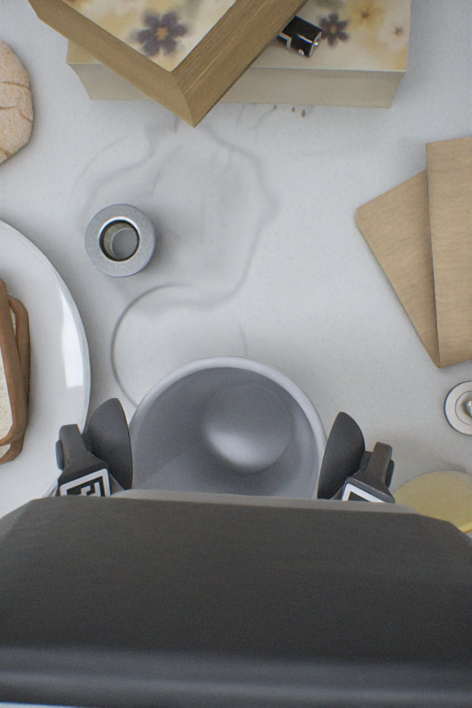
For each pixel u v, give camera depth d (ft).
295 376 1.086
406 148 1.052
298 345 1.084
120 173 1.113
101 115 1.115
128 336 1.120
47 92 1.126
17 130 1.090
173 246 1.106
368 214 1.048
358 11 0.928
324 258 1.074
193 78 0.759
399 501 0.998
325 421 1.082
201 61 0.749
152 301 1.113
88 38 0.841
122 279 1.118
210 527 0.169
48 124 1.127
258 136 1.082
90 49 0.884
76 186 1.124
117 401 0.751
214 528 0.169
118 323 1.120
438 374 1.057
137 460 0.798
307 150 1.072
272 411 1.068
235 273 1.094
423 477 1.033
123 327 1.121
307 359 1.083
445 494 0.898
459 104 1.040
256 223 1.087
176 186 1.102
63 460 0.726
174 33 0.738
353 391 1.075
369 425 1.073
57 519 0.167
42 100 1.127
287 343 1.086
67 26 0.864
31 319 1.102
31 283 1.087
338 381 1.077
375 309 1.066
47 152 1.129
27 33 1.127
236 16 0.746
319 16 0.935
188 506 0.182
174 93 0.781
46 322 1.090
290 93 1.042
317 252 1.076
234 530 0.168
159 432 0.903
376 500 0.651
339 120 1.064
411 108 1.049
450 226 0.961
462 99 1.039
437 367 1.057
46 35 1.123
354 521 0.179
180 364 1.110
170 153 1.101
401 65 0.924
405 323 1.061
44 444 1.095
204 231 1.098
